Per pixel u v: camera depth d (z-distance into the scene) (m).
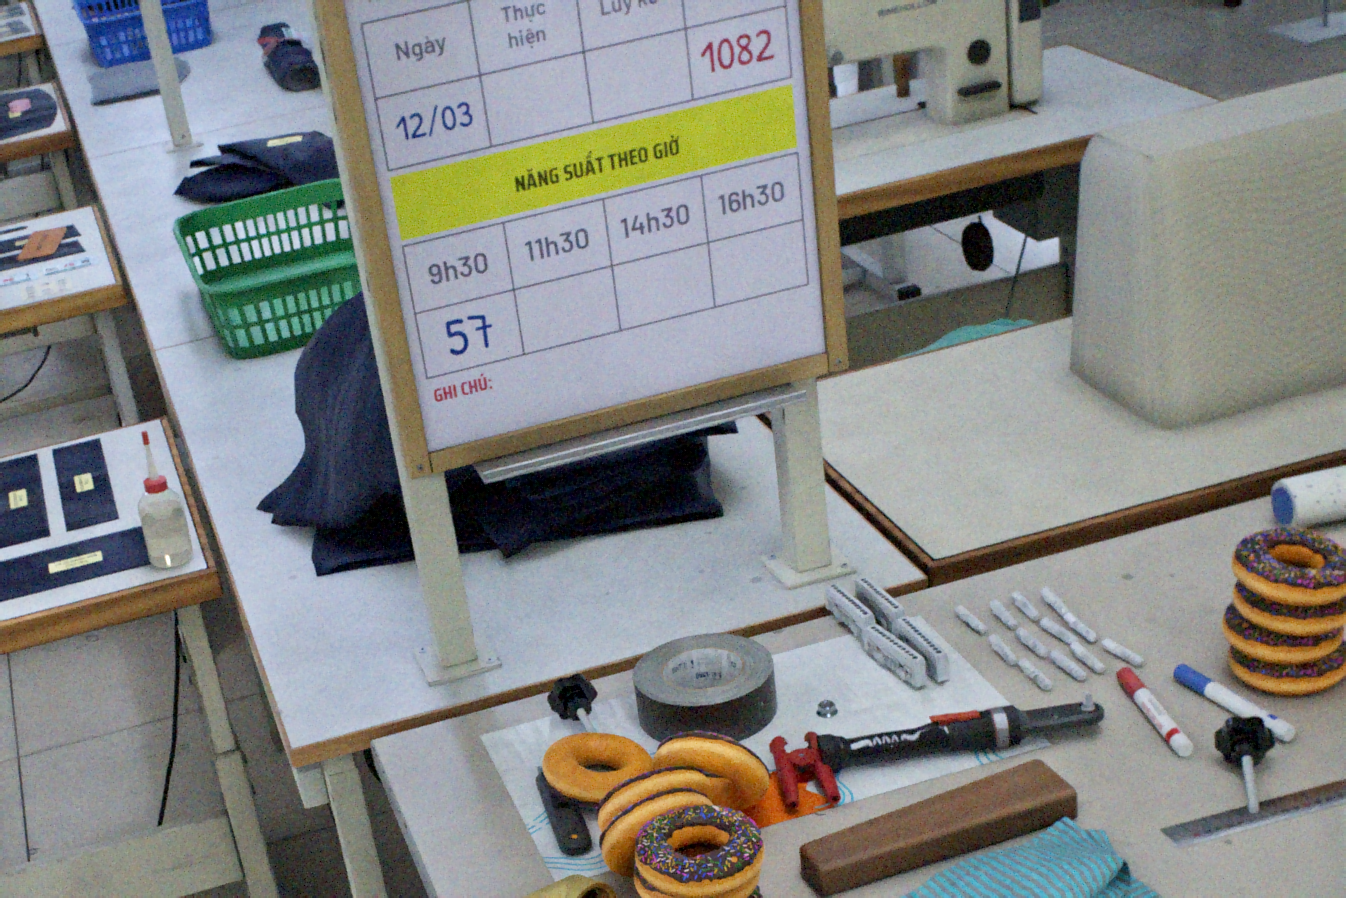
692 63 1.867
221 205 3.352
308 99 4.393
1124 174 2.269
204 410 2.887
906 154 3.383
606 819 1.732
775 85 1.897
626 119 1.876
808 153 1.936
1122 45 6.442
